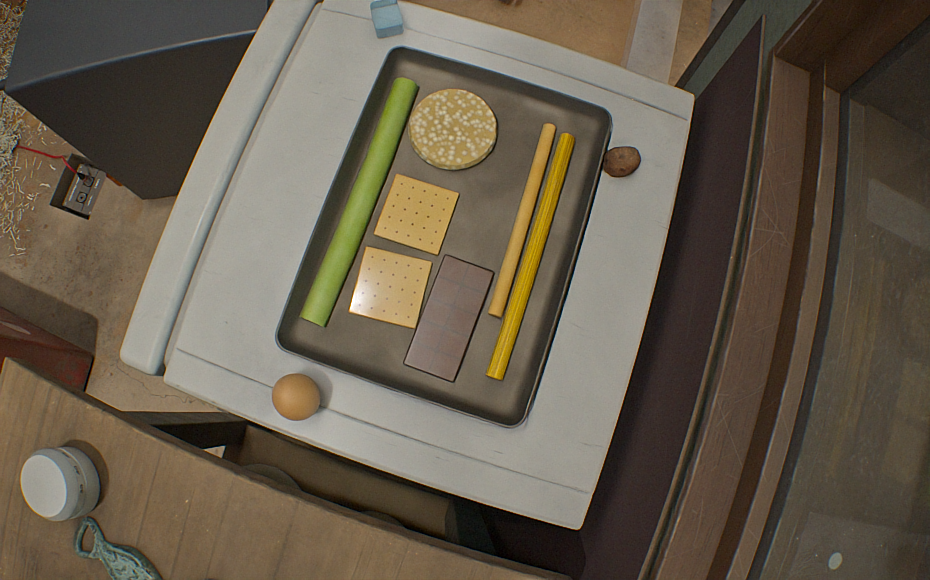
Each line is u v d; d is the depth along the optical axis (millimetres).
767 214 418
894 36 319
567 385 585
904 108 416
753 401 393
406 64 638
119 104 980
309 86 640
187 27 855
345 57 647
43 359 1177
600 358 590
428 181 616
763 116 442
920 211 422
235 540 496
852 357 399
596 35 1590
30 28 863
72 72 847
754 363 398
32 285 1443
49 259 1457
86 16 864
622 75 647
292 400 525
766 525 362
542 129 620
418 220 603
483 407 574
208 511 500
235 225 610
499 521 1170
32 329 1294
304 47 649
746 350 400
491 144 613
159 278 603
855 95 399
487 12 1597
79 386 1357
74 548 480
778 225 417
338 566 494
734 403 393
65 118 983
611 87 644
